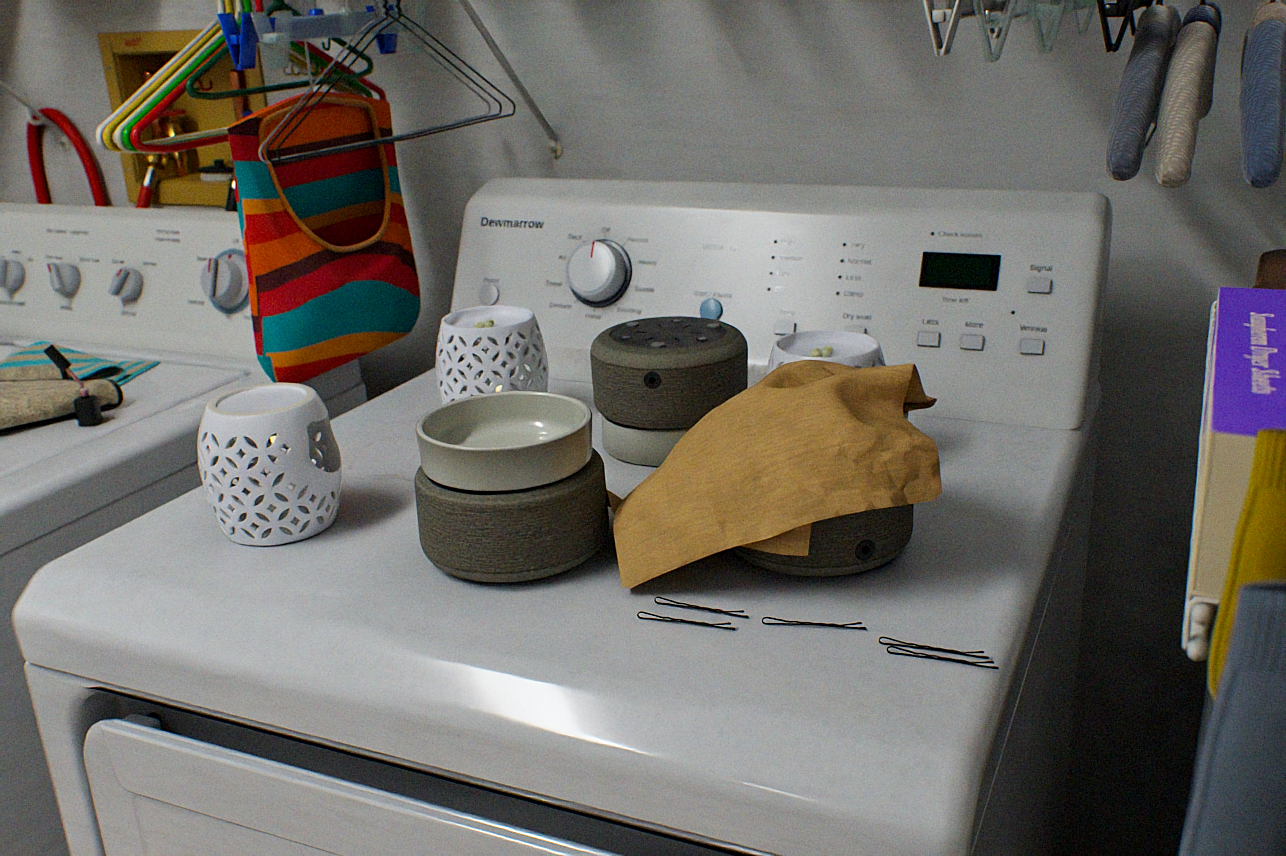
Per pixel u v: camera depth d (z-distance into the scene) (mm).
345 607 815
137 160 1846
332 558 888
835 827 637
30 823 1135
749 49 1398
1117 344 1337
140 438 1218
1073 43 1256
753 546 784
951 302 1137
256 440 878
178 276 1523
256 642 802
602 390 1029
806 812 642
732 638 754
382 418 1181
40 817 1145
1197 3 1198
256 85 1699
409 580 849
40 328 1616
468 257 1353
